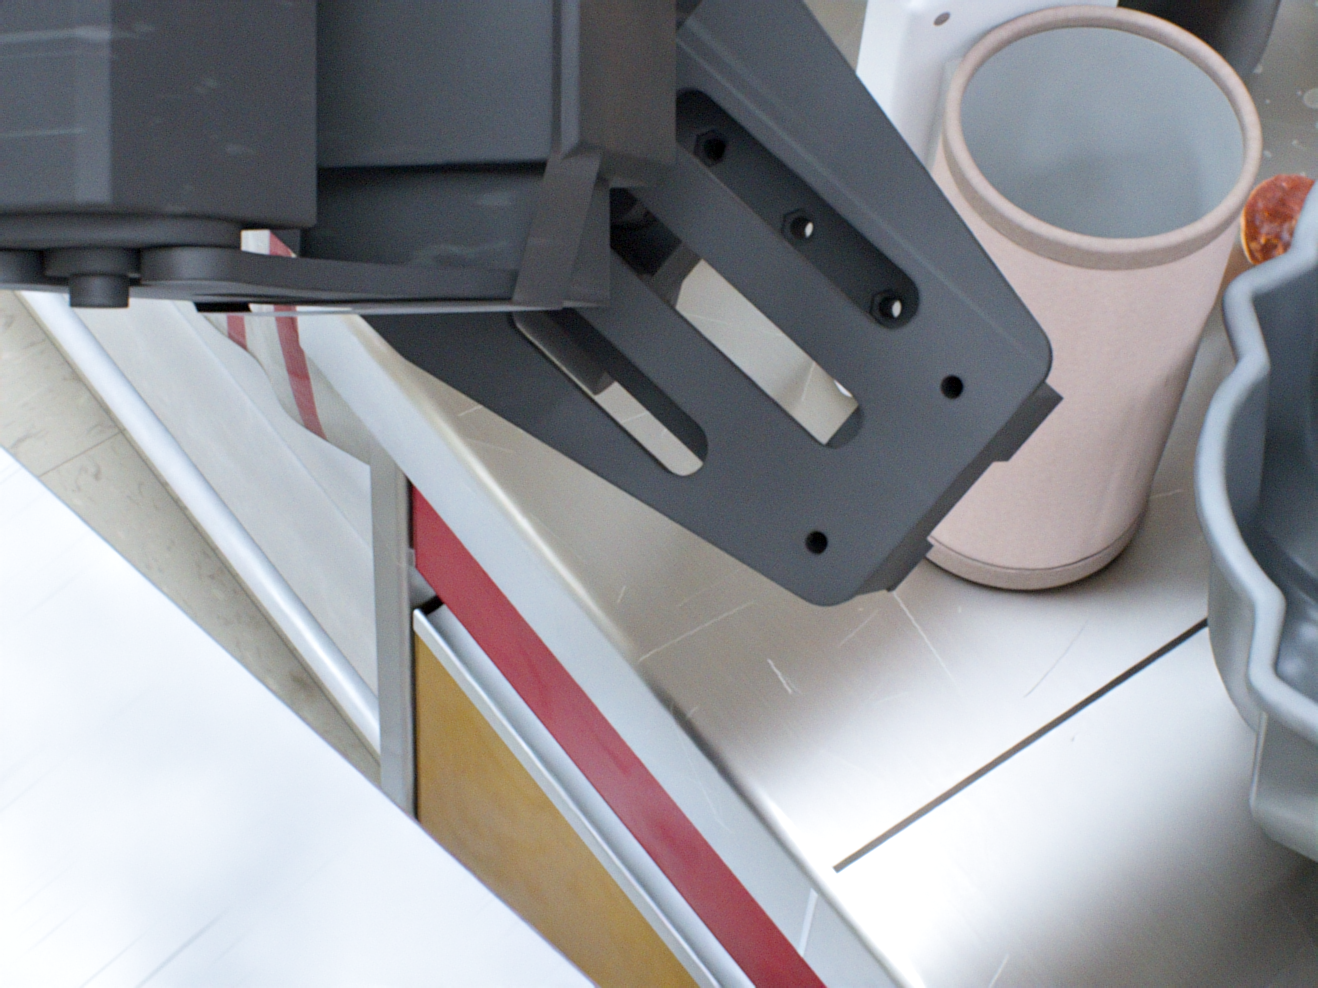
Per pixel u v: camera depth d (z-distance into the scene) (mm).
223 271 286
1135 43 701
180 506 1859
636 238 412
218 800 874
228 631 1814
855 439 376
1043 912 727
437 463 804
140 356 1764
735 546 381
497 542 796
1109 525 759
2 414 1888
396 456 829
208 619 1818
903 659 761
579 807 926
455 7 317
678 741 758
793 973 837
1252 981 720
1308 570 774
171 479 1646
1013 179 741
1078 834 738
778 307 379
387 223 328
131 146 275
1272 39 877
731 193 382
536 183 324
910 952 719
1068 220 755
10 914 852
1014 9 694
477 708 954
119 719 886
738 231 380
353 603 1655
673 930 906
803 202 393
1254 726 718
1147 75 707
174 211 280
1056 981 717
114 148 273
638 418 796
